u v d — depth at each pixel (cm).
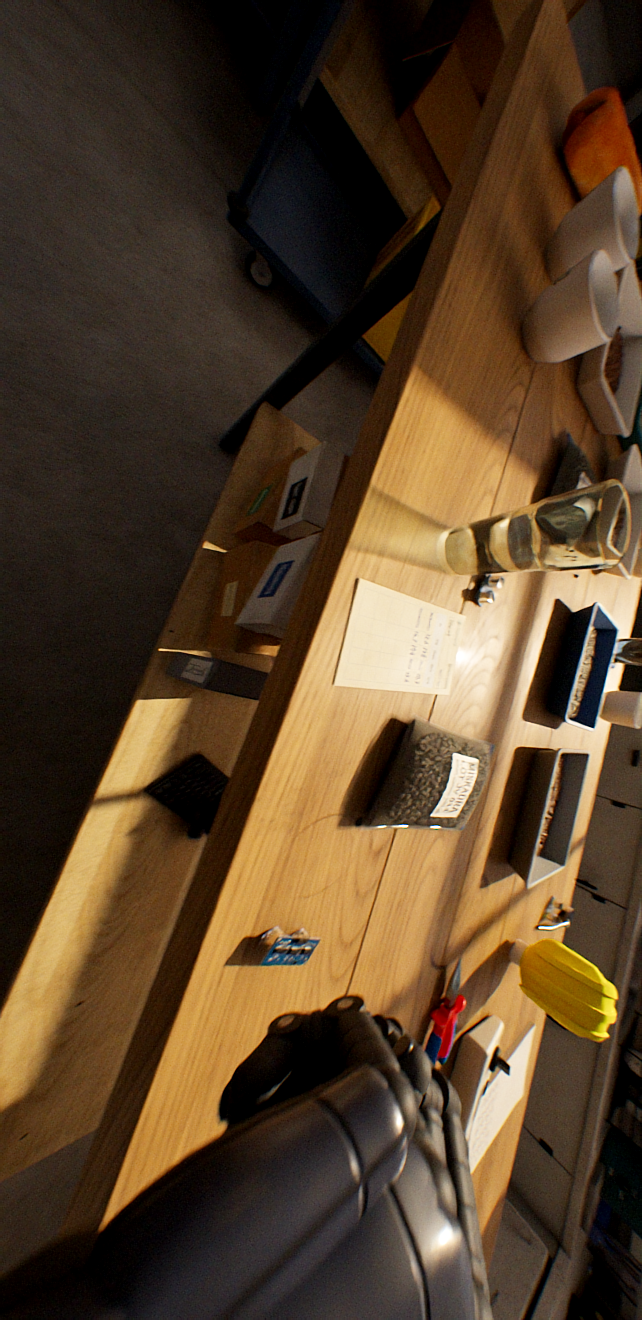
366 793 29.0
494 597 36.1
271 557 73.2
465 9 100.4
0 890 85.7
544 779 47.3
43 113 77.3
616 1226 149.8
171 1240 6.1
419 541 30.1
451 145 113.2
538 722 50.3
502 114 31.6
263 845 23.3
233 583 75.7
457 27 98.8
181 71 92.3
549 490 44.0
